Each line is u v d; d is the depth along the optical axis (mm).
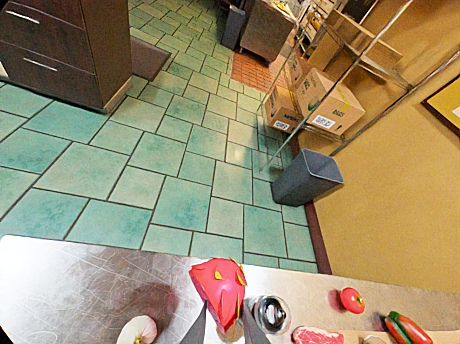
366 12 1872
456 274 869
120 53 1582
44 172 1211
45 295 313
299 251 1604
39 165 1221
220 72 3025
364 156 1452
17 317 288
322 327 453
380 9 1729
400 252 1079
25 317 291
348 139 1594
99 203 1222
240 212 1607
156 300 361
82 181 1261
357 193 1422
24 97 1459
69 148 1359
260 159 2125
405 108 1270
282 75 4097
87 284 338
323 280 528
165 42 2891
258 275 466
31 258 331
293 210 1860
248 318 211
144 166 1508
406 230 1080
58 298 316
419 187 1078
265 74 3738
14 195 1083
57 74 1330
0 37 1158
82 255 359
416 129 1174
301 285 494
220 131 2142
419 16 1369
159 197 1407
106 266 362
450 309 652
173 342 337
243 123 2423
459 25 1120
